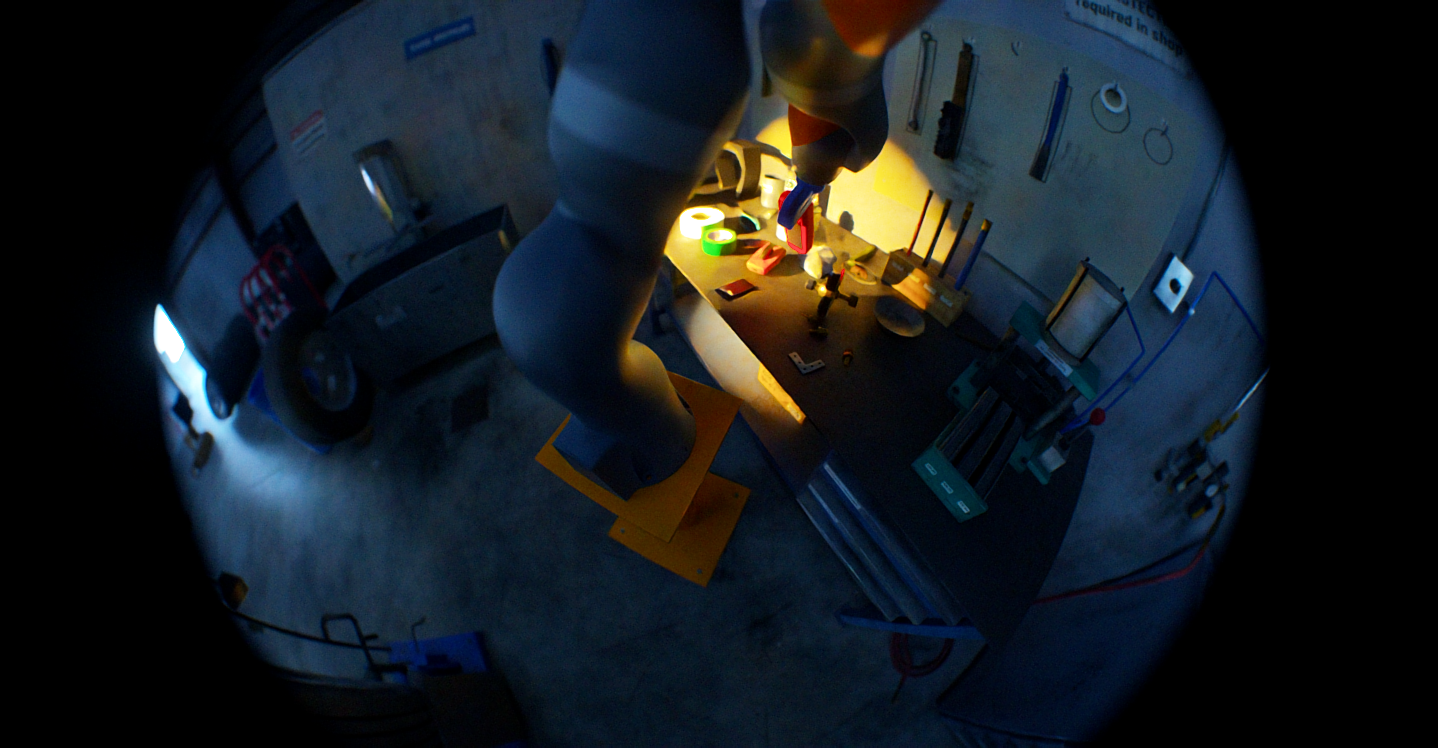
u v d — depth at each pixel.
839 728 0.507
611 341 0.300
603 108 0.138
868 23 0.111
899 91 0.641
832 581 0.960
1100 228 0.319
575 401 0.329
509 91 1.350
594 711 0.578
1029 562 0.292
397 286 1.205
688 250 0.990
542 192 1.945
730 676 0.720
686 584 0.985
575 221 0.282
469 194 1.641
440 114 1.179
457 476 1.230
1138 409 0.296
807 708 0.596
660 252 0.326
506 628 0.767
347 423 1.135
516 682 0.601
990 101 0.433
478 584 0.876
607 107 0.138
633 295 0.312
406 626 0.609
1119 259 0.293
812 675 0.696
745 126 1.395
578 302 0.259
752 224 1.125
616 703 0.617
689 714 0.604
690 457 0.565
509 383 1.673
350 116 0.748
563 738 0.458
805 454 1.148
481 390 1.632
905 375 0.617
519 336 0.254
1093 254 0.357
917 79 0.571
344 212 1.076
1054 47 0.201
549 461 0.550
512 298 0.248
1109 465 0.378
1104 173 0.257
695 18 0.112
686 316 1.724
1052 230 0.442
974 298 0.758
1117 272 0.306
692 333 1.629
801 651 0.773
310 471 0.974
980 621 0.253
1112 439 0.375
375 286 1.453
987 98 0.436
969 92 0.468
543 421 1.499
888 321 0.719
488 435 1.418
